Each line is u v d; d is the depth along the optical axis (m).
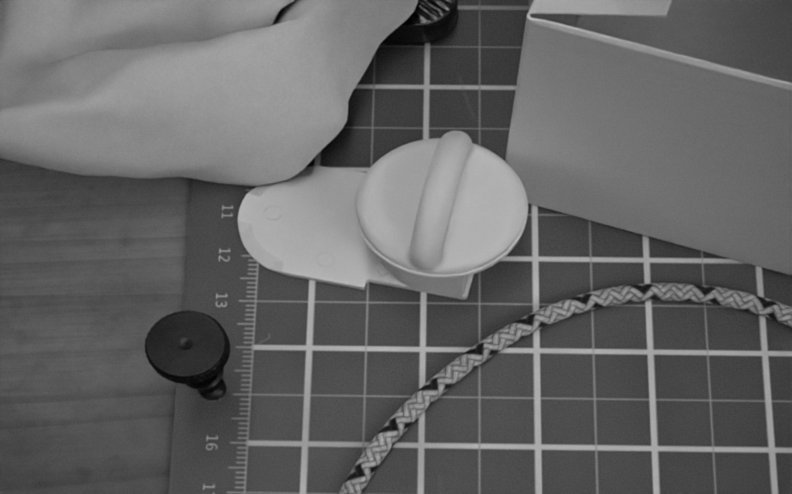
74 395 0.361
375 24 0.367
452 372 0.354
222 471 0.351
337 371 0.360
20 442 0.357
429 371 0.359
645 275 0.367
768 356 0.359
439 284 0.355
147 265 0.373
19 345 0.366
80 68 0.351
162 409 0.359
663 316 0.364
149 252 0.374
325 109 0.361
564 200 0.363
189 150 0.356
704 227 0.353
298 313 0.365
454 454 0.352
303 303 0.366
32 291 0.371
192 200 0.377
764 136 0.298
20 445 0.357
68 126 0.343
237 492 0.349
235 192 0.377
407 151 0.344
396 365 0.360
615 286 0.367
